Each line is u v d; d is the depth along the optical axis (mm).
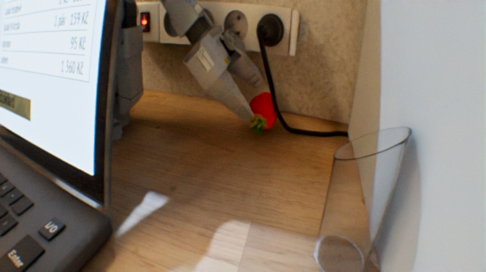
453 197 77
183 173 241
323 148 306
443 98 93
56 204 157
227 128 337
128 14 259
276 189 230
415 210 108
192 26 264
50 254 121
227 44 286
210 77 260
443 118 92
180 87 451
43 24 165
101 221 152
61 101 160
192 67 261
